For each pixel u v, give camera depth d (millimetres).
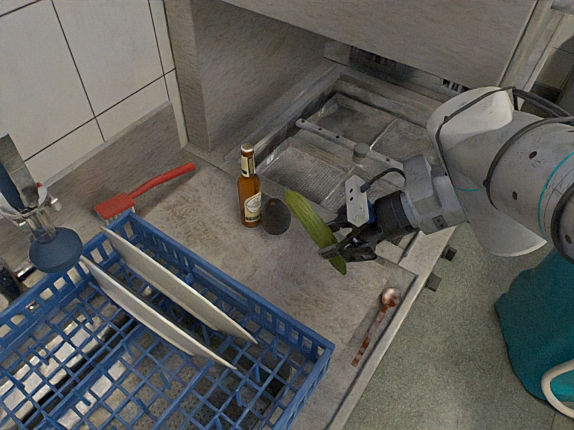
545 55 1489
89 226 958
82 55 786
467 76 571
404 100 1325
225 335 909
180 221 970
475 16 517
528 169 367
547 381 1416
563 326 1343
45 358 746
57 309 808
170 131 1063
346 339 795
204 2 856
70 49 762
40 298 760
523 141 390
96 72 828
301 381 744
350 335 800
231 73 1042
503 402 1556
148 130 996
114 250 878
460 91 1291
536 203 353
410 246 921
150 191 1032
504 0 487
